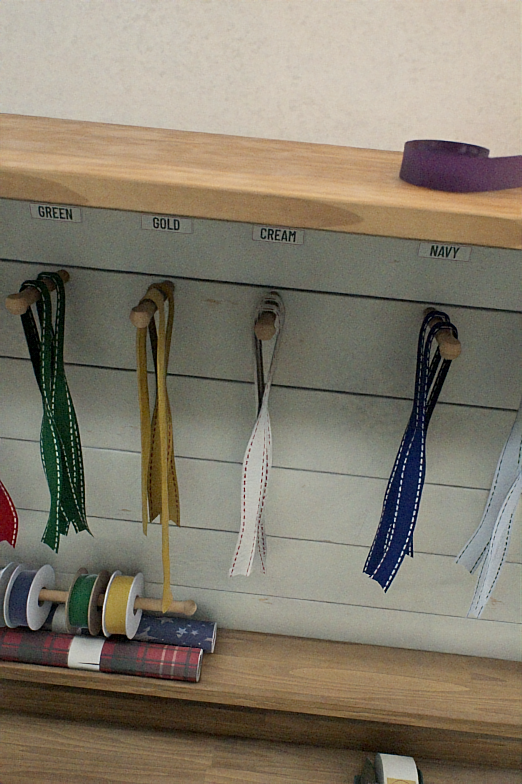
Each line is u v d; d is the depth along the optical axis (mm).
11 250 589
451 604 804
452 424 657
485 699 799
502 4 476
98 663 768
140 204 378
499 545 649
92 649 772
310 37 497
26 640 776
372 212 371
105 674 773
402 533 628
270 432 638
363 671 819
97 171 376
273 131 536
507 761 987
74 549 800
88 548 797
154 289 543
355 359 624
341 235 559
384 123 526
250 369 639
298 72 511
